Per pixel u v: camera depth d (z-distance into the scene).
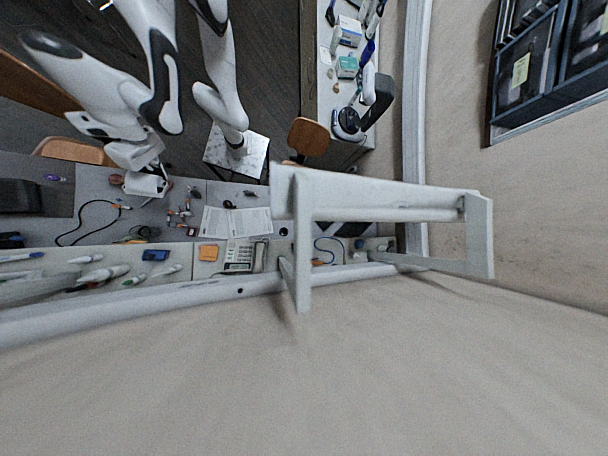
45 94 0.757
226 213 0.914
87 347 0.359
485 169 0.700
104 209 0.751
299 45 2.059
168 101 0.466
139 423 0.217
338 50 1.276
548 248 0.573
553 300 0.571
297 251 0.265
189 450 0.188
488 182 0.690
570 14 0.581
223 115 0.695
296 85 2.012
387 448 0.183
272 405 0.216
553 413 0.240
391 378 0.251
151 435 0.204
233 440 0.189
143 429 0.211
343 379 0.246
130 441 0.204
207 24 0.510
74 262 0.538
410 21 1.050
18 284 0.483
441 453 0.185
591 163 0.528
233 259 0.670
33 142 1.273
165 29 0.426
